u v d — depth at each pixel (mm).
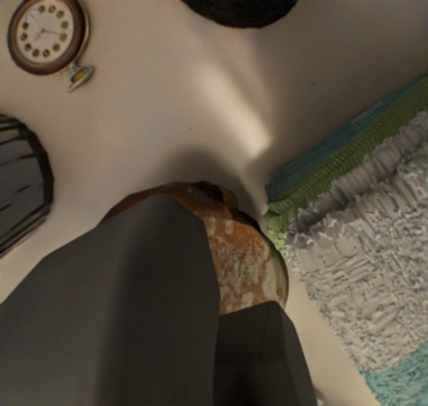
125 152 204
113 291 63
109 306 60
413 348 115
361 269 109
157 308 65
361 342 119
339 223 111
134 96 196
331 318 123
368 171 114
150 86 194
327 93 191
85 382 50
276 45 185
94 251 86
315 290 118
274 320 116
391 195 104
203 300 80
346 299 113
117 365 51
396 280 107
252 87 192
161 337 62
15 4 182
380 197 106
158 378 56
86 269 78
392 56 183
